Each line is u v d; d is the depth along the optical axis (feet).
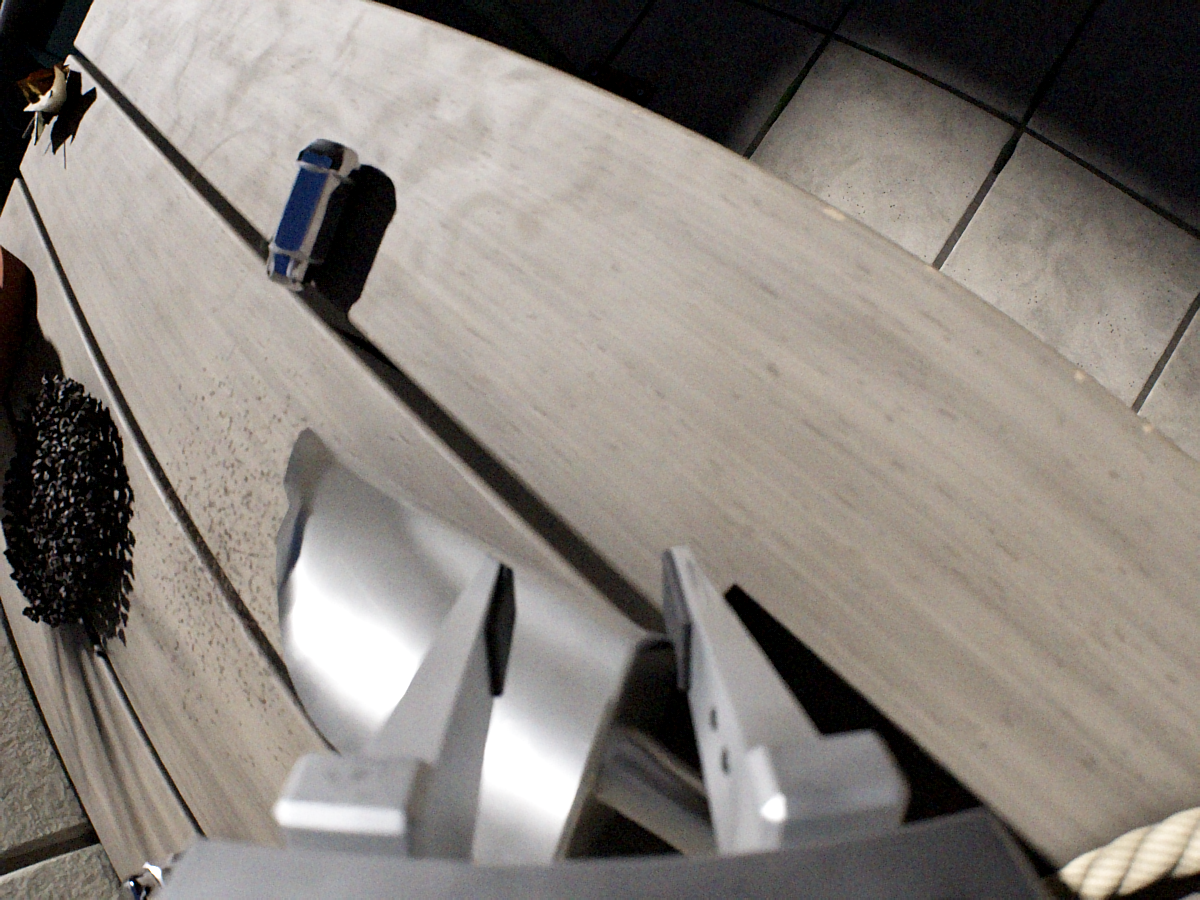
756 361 0.524
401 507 0.609
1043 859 0.388
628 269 0.580
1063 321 2.466
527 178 0.636
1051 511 0.417
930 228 2.752
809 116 3.030
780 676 0.496
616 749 0.455
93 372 1.036
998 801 0.410
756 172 0.534
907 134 2.810
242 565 0.787
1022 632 0.419
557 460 0.597
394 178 0.718
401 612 0.645
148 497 0.907
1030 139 2.542
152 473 0.912
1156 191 2.272
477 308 0.649
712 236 0.547
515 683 0.582
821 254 0.506
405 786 0.225
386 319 0.703
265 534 0.769
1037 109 2.523
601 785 0.450
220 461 0.822
